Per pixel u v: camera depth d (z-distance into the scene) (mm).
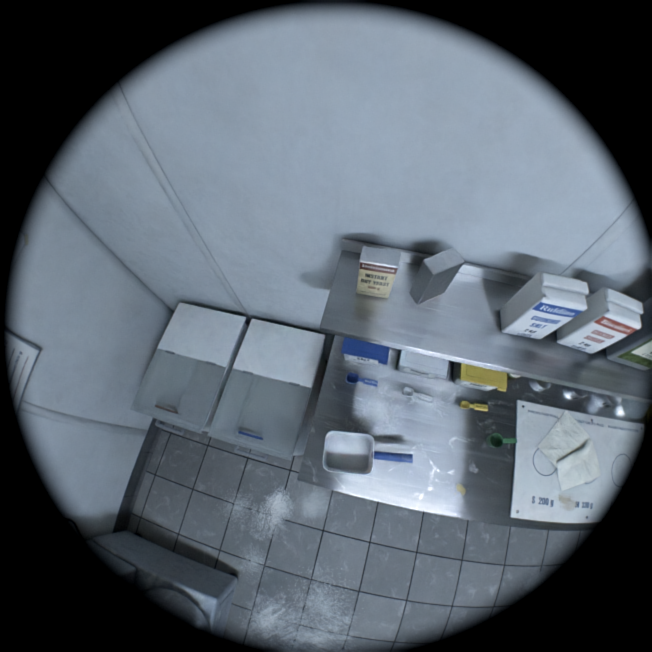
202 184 771
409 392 1139
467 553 1609
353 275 828
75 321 1161
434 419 1101
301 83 480
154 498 1751
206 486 1792
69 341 1146
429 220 707
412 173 602
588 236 603
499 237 693
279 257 1014
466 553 1609
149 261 1281
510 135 470
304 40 409
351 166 623
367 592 1537
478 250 753
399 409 1118
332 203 735
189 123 598
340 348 1225
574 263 687
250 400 1636
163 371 1519
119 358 1474
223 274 1229
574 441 1033
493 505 967
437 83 428
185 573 1348
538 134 449
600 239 594
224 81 497
